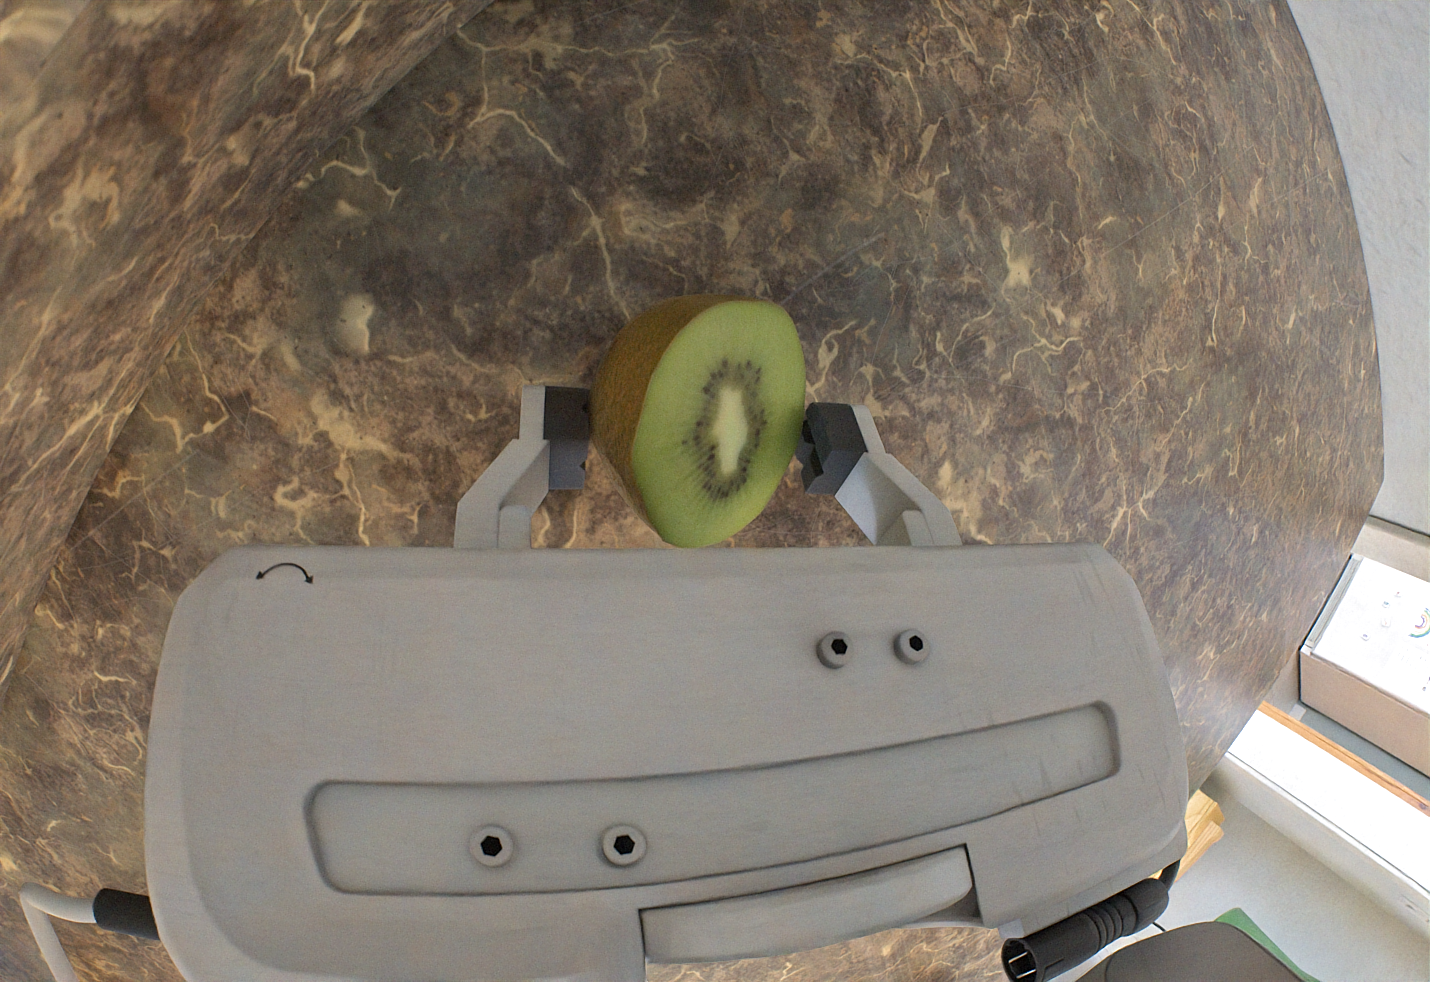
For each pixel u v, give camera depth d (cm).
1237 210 21.3
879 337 17.7
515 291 14.4
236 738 6.9
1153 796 9.8
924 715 9.9
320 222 12.4
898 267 17.2
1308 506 30.7
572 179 14.0
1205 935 7.5
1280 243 23.0
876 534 15.0
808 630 10.3
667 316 11.7
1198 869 127.6
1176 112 18.8
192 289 10.7
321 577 8.6
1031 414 20.2
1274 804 108.6
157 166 6.6
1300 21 19.7
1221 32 18.4
